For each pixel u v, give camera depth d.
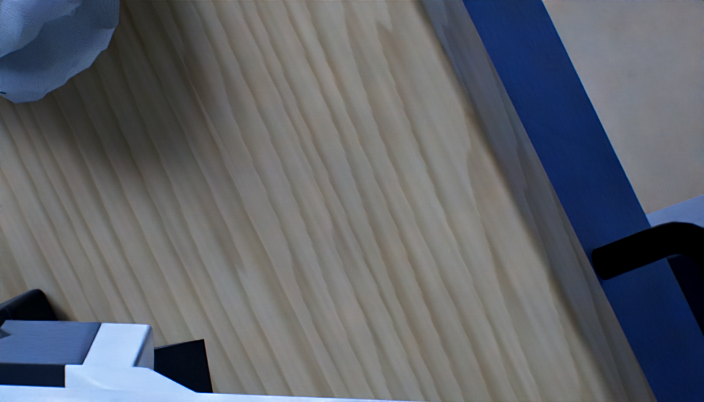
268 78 0.532
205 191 0.553
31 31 0.527
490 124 0.515
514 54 0.603
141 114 0.554
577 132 0.623
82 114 0.563
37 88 0.539
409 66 0.512
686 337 0.637
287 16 0.524
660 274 0.638
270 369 0.562
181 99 0.547
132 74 0.551
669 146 1.161
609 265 0.592
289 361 0.558
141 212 0.565
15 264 0.591
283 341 0.557
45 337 0.175
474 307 0.526
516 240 0.514
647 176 1.173
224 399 0.131
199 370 0.280
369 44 0.516
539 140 0.595
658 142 1.164
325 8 0.518
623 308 0.601
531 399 0.527
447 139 0.514
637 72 1.156
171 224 0.561
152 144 0.556
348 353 0.548
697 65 1.138
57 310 0.589
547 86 0.616
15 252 0.590
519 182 0.517
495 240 0.517
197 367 0.280
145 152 0.558
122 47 0.550
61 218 0.578
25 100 0.551
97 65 0.556
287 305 0.552
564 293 0.516
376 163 0.526
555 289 0.514
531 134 0.591
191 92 0.545
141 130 0.556
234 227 0.552
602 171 0.629
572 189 0.602
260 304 0.556
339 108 0.526
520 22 0.617
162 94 0.549
